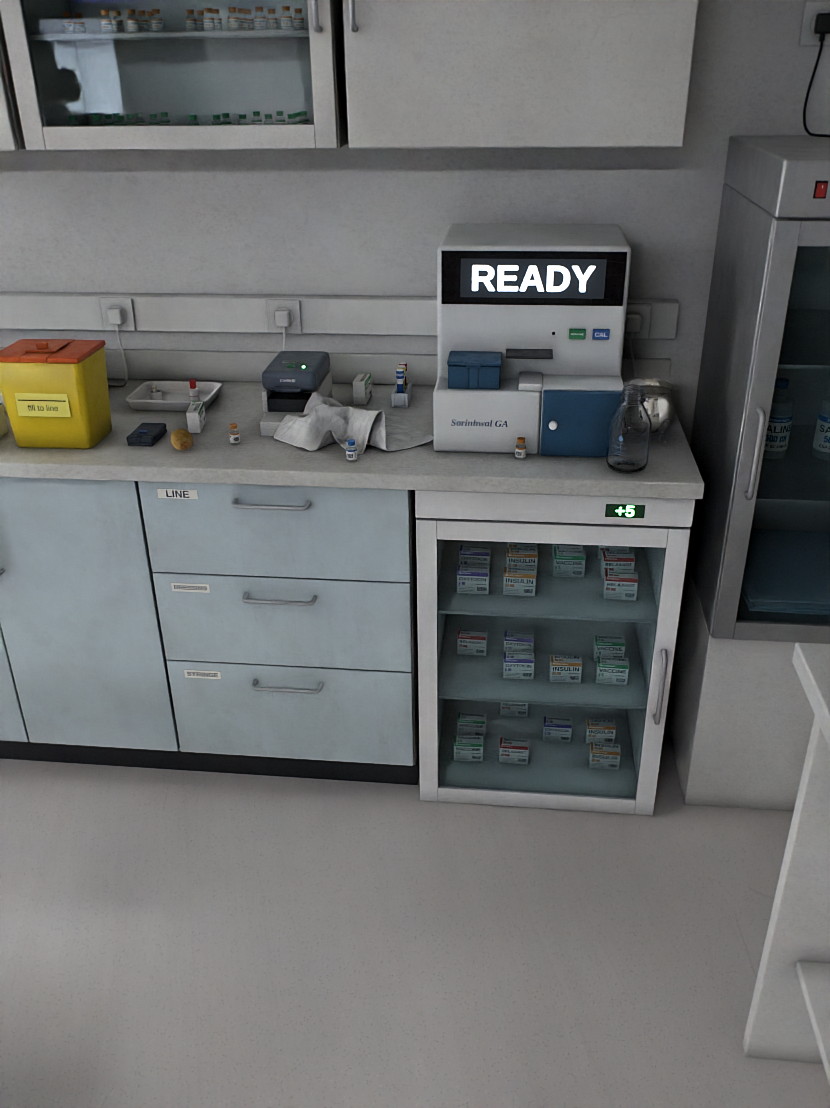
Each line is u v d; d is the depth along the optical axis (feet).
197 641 7.435
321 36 6.205
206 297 8.028
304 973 6.466
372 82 6.297
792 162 5.533
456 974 6.442
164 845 7.534
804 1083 5.731
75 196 7.916
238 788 8.108
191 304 8.061
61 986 6.402
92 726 7.950
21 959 6.598
